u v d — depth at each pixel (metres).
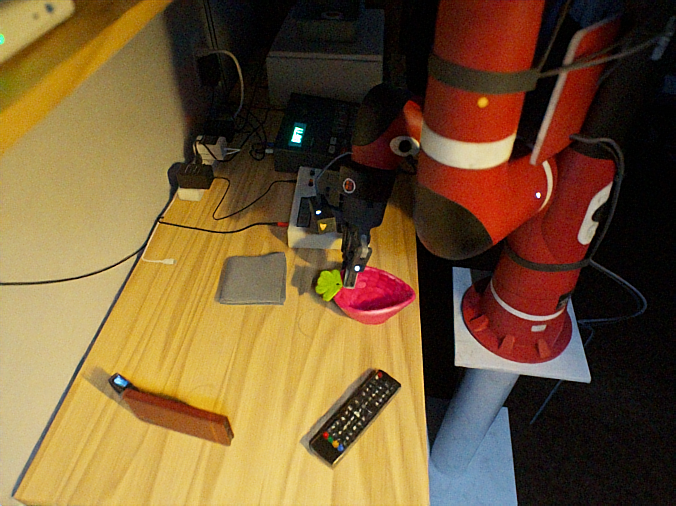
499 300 0.814
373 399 0.708
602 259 2.026
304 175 1.074
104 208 0.831
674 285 1.920
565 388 1.576
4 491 0.621
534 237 0.717
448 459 1.283
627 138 0.573
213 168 1.150
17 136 0.301
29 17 0.351
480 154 0.497
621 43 0.456
